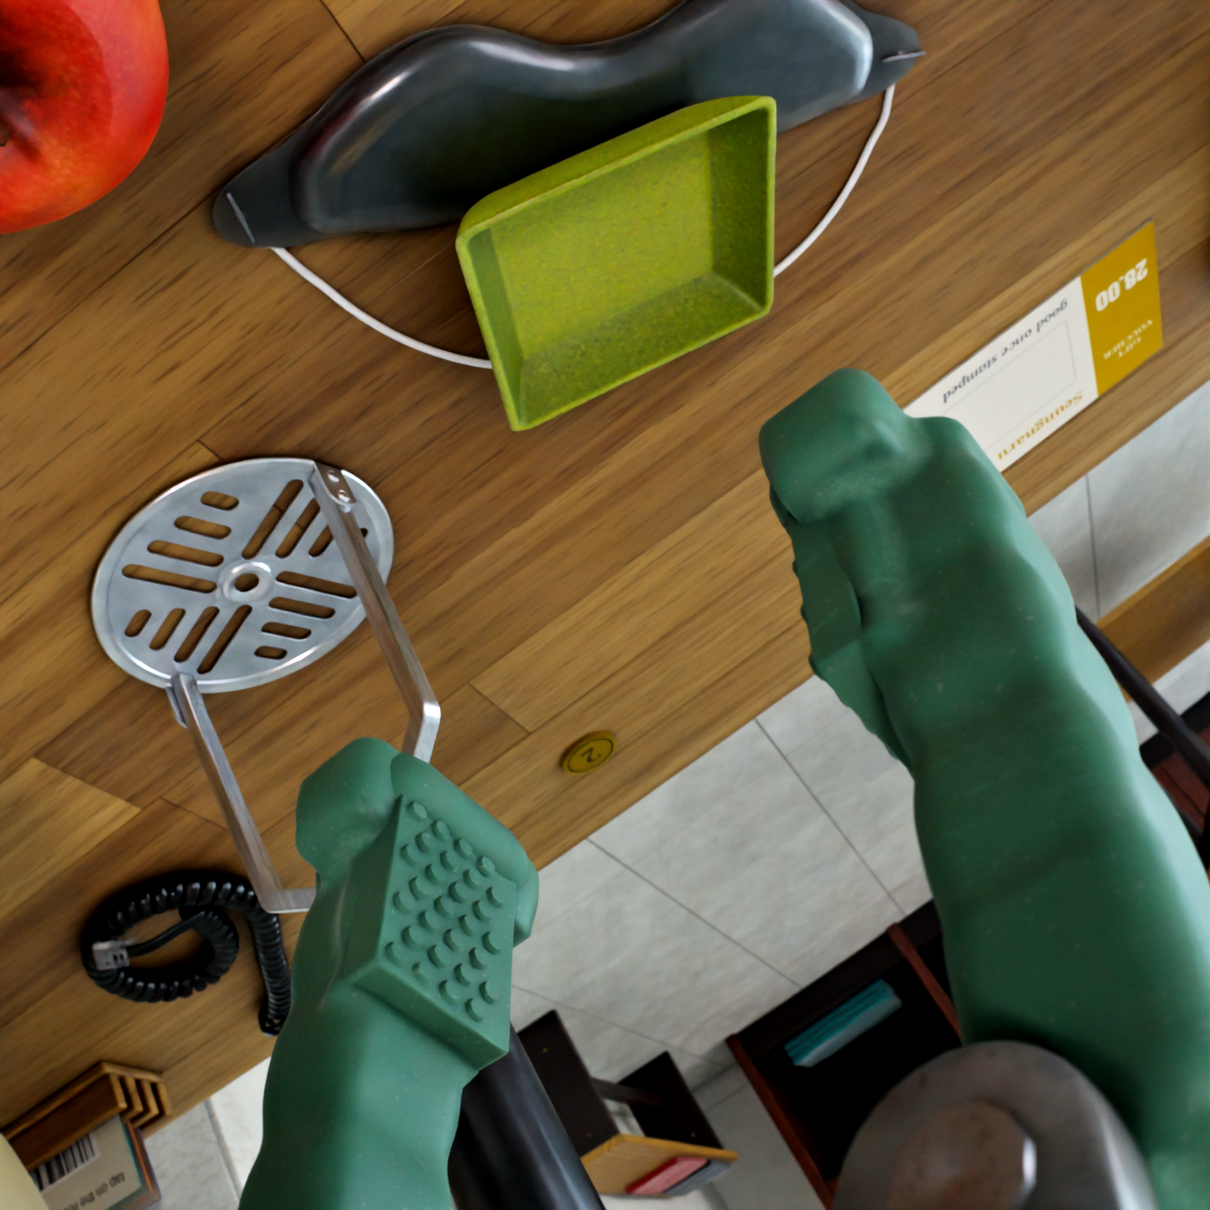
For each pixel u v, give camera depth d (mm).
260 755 433
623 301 352
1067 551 2775
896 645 107
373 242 306
